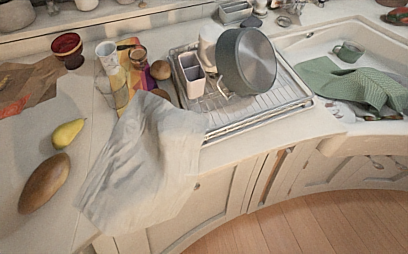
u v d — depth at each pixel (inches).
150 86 34.95
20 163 28.36
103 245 29.47
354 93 38.62
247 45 29.66
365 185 52.25
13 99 34.10
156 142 27.29
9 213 25.94
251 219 50.83
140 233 33.07
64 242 23.96
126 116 30.98
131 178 25.89
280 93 33.38
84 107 32.71
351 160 42.30
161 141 26.43
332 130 29.73
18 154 29.03
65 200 25.50
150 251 39.07
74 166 27.26
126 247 33.14
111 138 29.12
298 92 33.44
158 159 26.57
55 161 25.49
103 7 42.51
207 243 48.92
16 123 31.70
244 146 28.04
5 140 30.40
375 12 48.00
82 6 40.55
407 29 44.22
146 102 31.38
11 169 28.16
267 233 50.09
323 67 45.86
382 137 32.15
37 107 33.09
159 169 26.06
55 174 24.88
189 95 30.83
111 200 24.83
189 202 35.97
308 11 48.72
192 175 25.84
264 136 28.90
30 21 39.06
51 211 25.25
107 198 24.98
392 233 53.55
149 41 42.86
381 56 45.62
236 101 32.46
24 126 31.26
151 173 26.09
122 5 42.84
